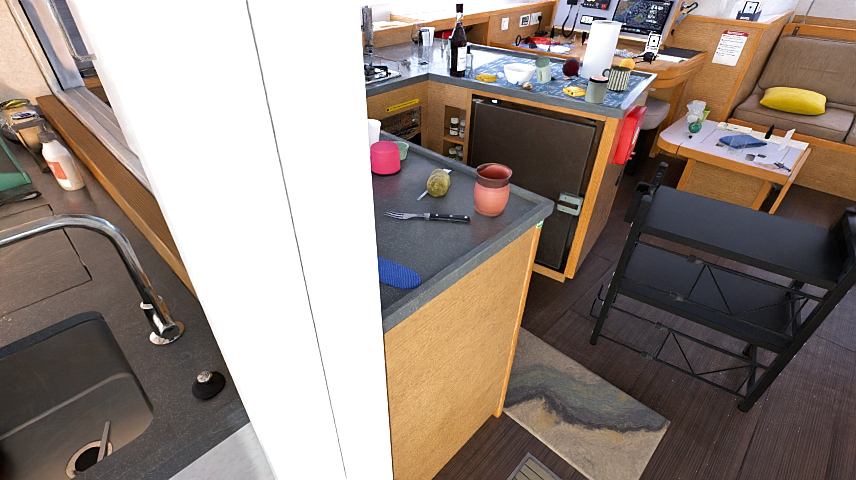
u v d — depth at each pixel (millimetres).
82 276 825
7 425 734
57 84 1432
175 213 344
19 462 699
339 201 434
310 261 441
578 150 1756
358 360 585
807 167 2979
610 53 1893
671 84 2722
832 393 1683
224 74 325
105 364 814
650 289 1640
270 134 374
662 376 1741
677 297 1535
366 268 512
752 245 1383
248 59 333
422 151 1280
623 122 1737
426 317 855
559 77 1987
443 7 3188
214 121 335
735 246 1376
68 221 534
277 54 324
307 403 583
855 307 2074
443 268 854
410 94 1973
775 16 2951
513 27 3350
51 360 745
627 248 1546
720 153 2584
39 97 1475
